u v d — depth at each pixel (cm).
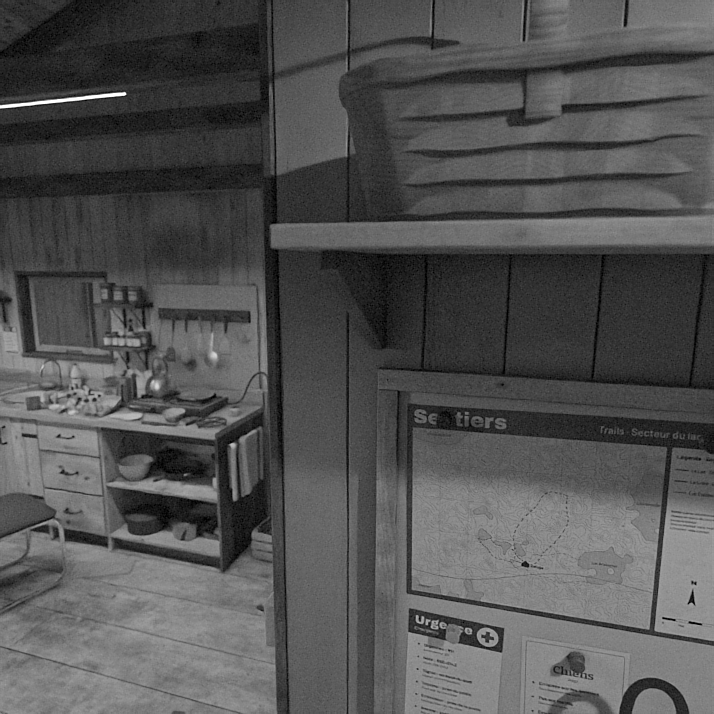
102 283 351.1
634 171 40.3
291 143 72.4
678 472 64.2
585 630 71.1
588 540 68.8
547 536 70.3
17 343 402.0
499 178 43.1
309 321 76.2
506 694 76.2
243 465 314.4
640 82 38.3
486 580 73.9
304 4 68.7
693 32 36.1
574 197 42.2
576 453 67.4
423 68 41.6
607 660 70.9
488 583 73.9
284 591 85.7
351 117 47.1
